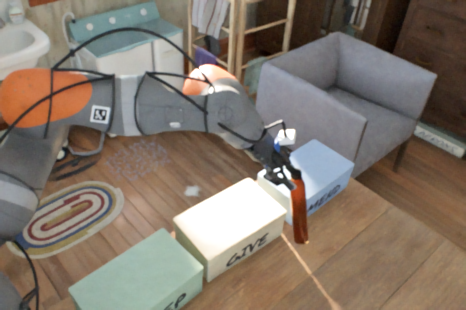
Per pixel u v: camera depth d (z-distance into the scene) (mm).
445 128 2870
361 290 1261
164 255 1188
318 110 2151
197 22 2599
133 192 2553
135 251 1194
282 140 995
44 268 2133
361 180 2715
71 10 2667
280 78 2271
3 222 803
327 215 1478
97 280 1120
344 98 2511
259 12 3604
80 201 2475
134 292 1098
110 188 2563
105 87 886
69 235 2286
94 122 889
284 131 986
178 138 2962
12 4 2333
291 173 1082
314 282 1275
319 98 2122
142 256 1182
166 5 3124
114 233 2316
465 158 2925
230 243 1228
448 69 2691
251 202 1353
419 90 2368
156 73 926
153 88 903
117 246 2252
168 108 894
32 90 821
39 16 2555
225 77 938
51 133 910
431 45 2710
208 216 1302
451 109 2783
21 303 795
